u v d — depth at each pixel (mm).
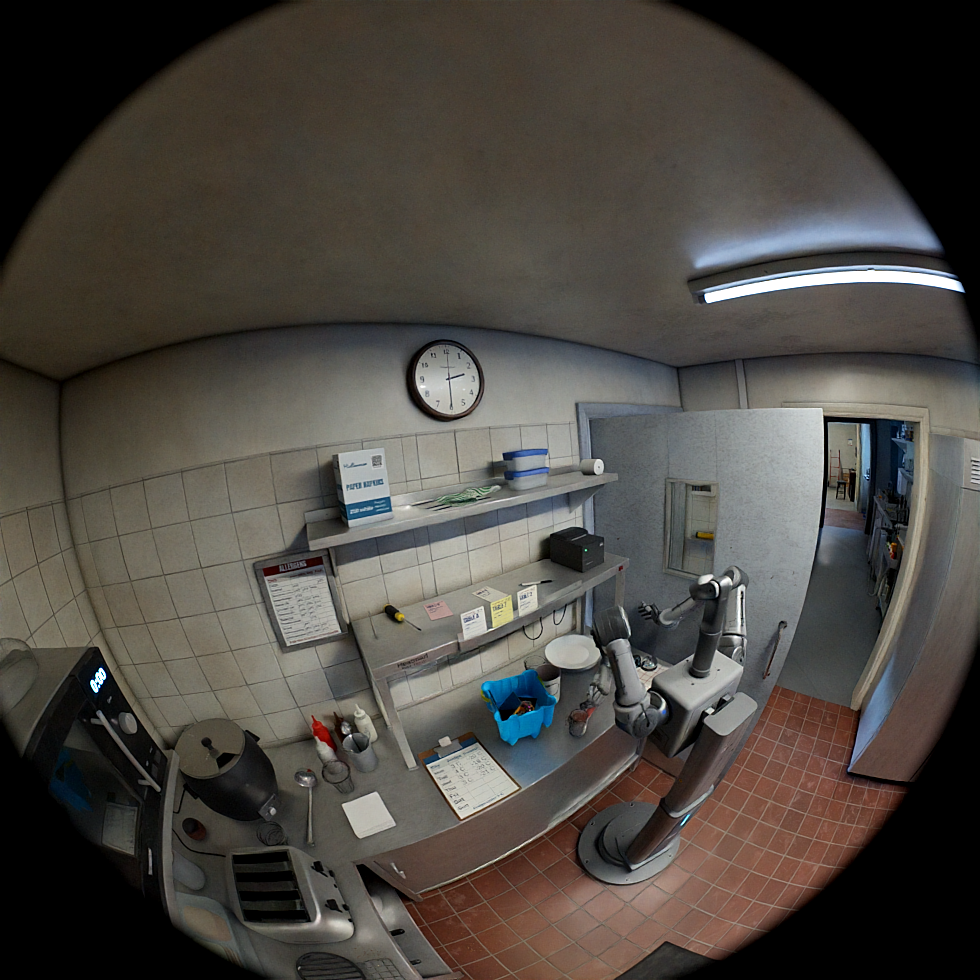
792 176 154
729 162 211
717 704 609
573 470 1502
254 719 842
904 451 1468
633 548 1420
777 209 263
